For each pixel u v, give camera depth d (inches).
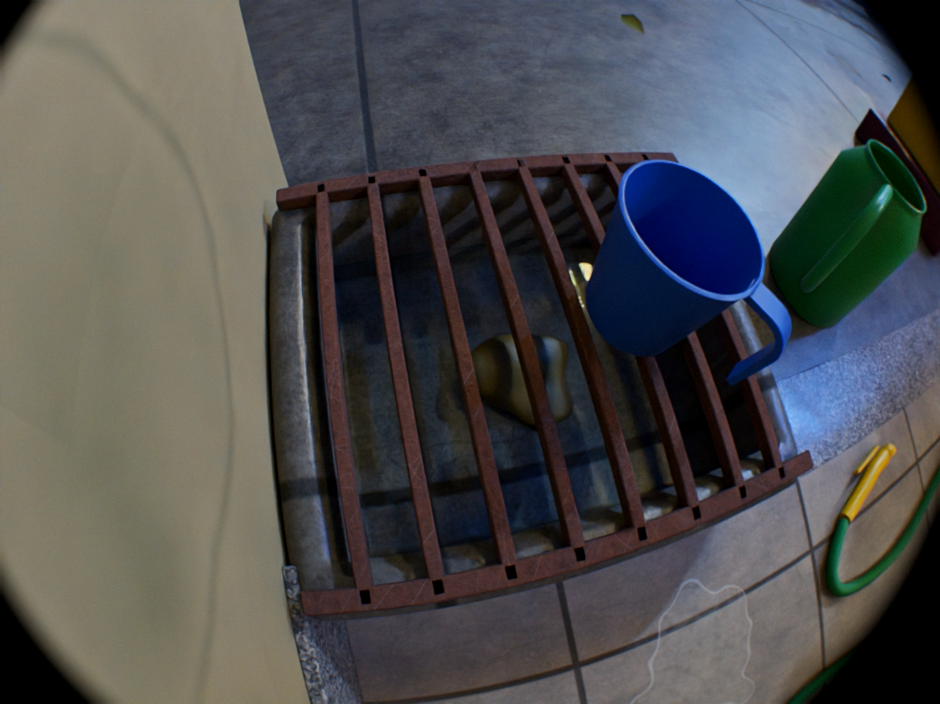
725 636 12.79
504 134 24.34
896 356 18.68
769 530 14.78
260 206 14.83
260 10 33.05
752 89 30.10
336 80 26.68
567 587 14.22
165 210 7.37
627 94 27.19
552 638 13.31
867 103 34.98
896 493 14.79
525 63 28.14
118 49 5.10
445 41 29.24
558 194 16.26
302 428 11.78
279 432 11.96
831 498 15.16
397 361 12.17
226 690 5.21
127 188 5.89
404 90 26.11
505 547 10.05
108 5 4.46
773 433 11.31
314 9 32.35
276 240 14.79
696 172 10.62
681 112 26.82
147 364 6.18
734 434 13.69
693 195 11.13
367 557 10.00
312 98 25.76
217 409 8.84
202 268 9.11
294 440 11.62
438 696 12.22
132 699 2.98
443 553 10.74
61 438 3.68
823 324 18.99
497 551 10.08
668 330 10.51
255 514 9.60
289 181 22.43
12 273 3.14
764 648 12.23
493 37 29.79
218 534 7.33
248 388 11.19
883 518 14.26
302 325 13.20
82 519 3.65
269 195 16.32
